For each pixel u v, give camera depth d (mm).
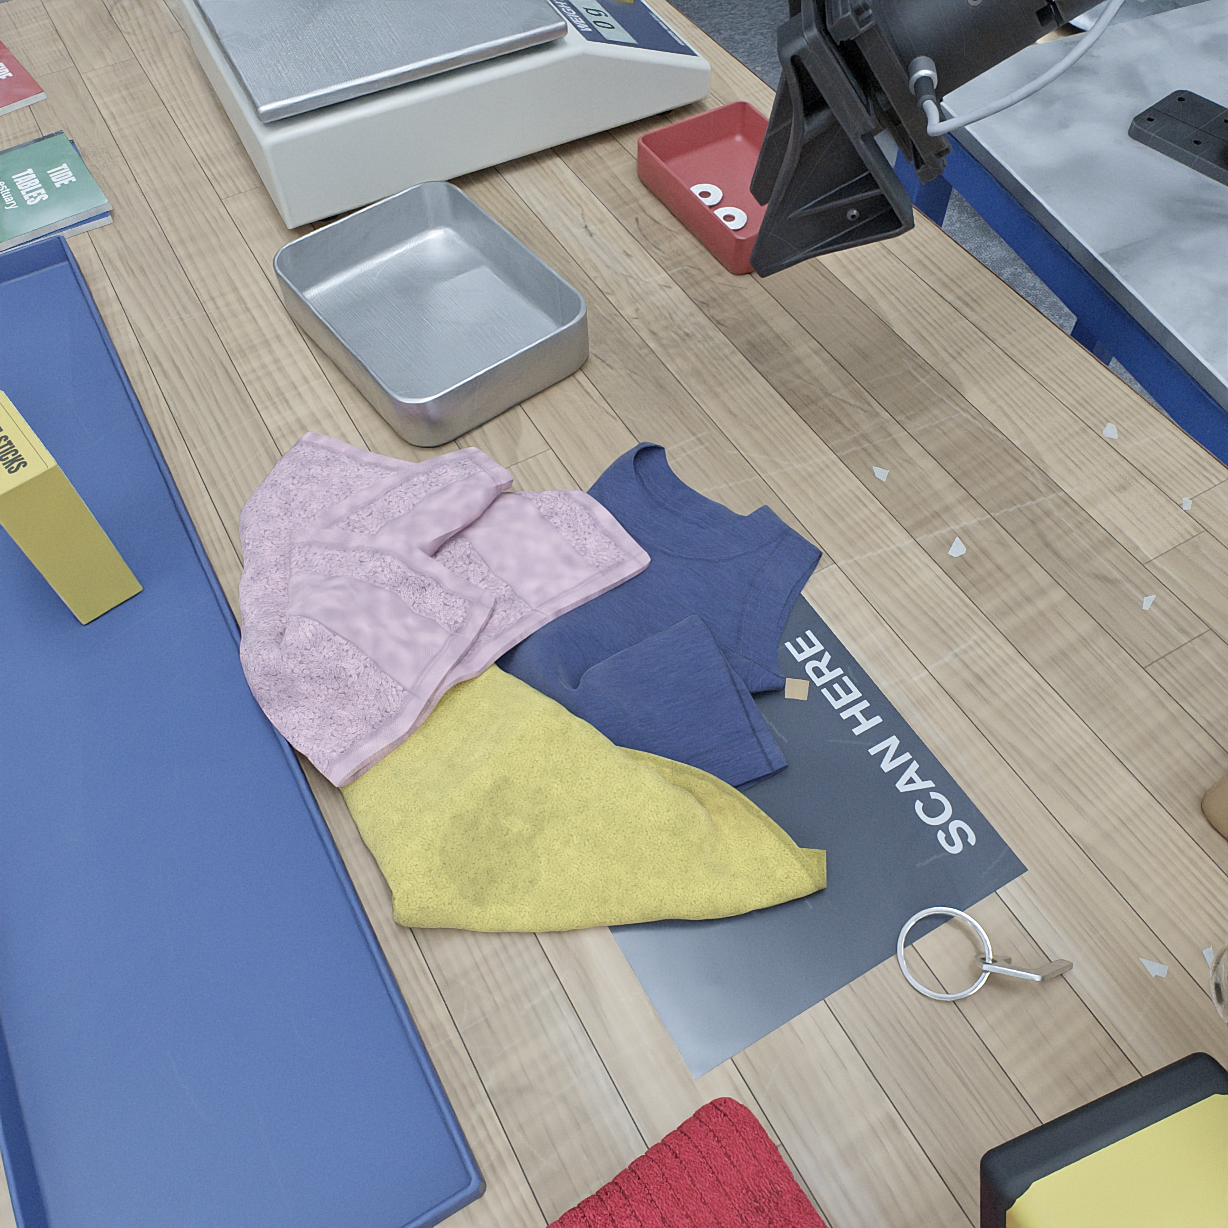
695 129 731
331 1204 391
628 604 532
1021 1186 247
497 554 539
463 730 483
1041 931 442
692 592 539
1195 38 878
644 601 536
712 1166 366
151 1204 393
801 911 449
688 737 491
